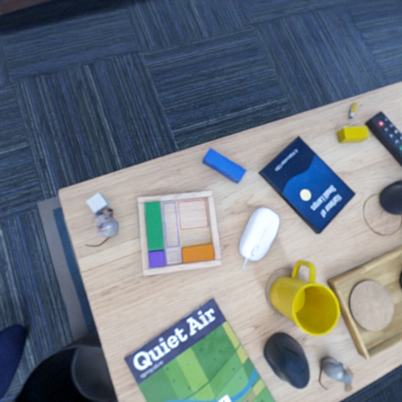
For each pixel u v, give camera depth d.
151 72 1.020
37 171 0.890
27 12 1.019
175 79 1.025
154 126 0.973
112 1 1.071
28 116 0.928
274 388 0.407
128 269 0.422
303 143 0.489
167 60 1.040
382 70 1.149
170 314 0.414
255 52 1.095
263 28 1.126
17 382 0.753
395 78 1.148
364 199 0.495
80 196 0.438
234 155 0.484
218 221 0.455
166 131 0.974
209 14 1.111
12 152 0.895
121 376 0.388
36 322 0.793
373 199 0.497
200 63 1.053
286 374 0.356
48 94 0.954
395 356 0.438
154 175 0.460
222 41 1.088
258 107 1.039
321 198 0.469
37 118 0.930
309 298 0.419
